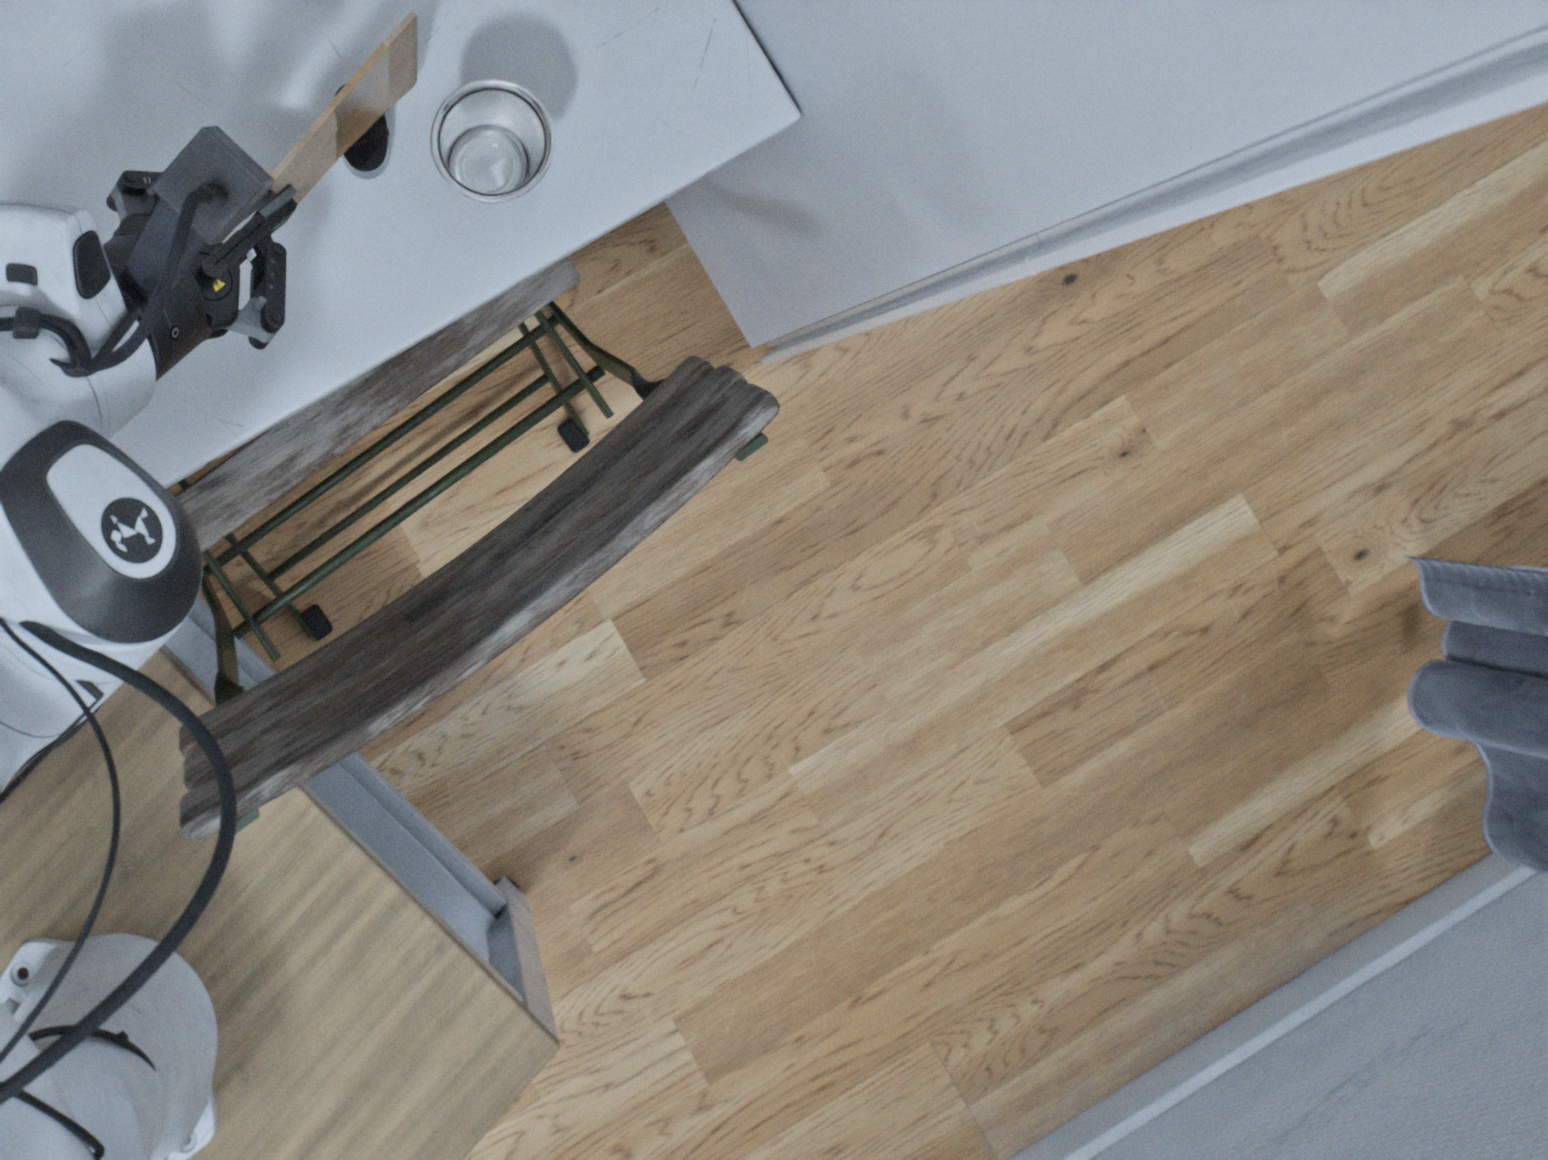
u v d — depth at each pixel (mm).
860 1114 1735
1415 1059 1544
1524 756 1555
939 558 1808
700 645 1795
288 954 1295
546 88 1187
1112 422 1828
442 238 1173
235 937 1297
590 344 1404
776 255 1470
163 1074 1159
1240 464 1823
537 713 1785
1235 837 1773
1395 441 1827
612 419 1825
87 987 1212
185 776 1061
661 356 1834
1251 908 1763
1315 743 1786
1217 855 1770
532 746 1780
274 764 1010
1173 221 781
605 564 1018
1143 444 1825
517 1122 1732
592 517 1078
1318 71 618
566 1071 1739
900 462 1821
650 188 1178
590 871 1764
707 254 1722
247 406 1157
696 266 1847
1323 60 612
